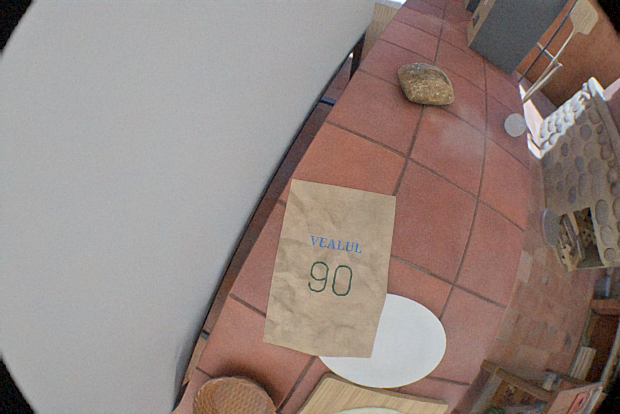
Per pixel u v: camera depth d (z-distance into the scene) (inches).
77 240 4.30
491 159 18.89
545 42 44.73
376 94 20.85
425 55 23.01
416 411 12.00
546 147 56.38
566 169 43.65
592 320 33.18
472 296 15.51
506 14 13.96
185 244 11.62
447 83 18.25
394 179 18.40
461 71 22.45
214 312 50.07
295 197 18.09
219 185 13.02
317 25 13.88
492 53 21.89
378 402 12.61
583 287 43.31
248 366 14.58
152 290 9.44
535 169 58.94
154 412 10.61
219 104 9.48
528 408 22.35
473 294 15.66
